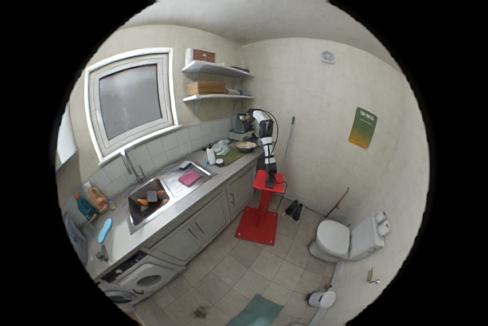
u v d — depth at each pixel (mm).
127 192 561
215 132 1279
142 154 665
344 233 669
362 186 816
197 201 596
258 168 1823
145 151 681
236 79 1159
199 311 355
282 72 882
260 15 260
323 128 941
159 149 790
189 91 727
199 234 783
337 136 868
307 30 313
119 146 518
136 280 215
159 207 662
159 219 451
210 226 899
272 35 570
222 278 748
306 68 701
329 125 879
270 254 988
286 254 963
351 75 426
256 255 989
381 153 520
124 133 528
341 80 540
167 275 488
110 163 421
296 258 898
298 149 1258
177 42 395
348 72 430
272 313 362
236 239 1165
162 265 485
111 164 431
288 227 1273
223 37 646
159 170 829
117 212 392
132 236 314
